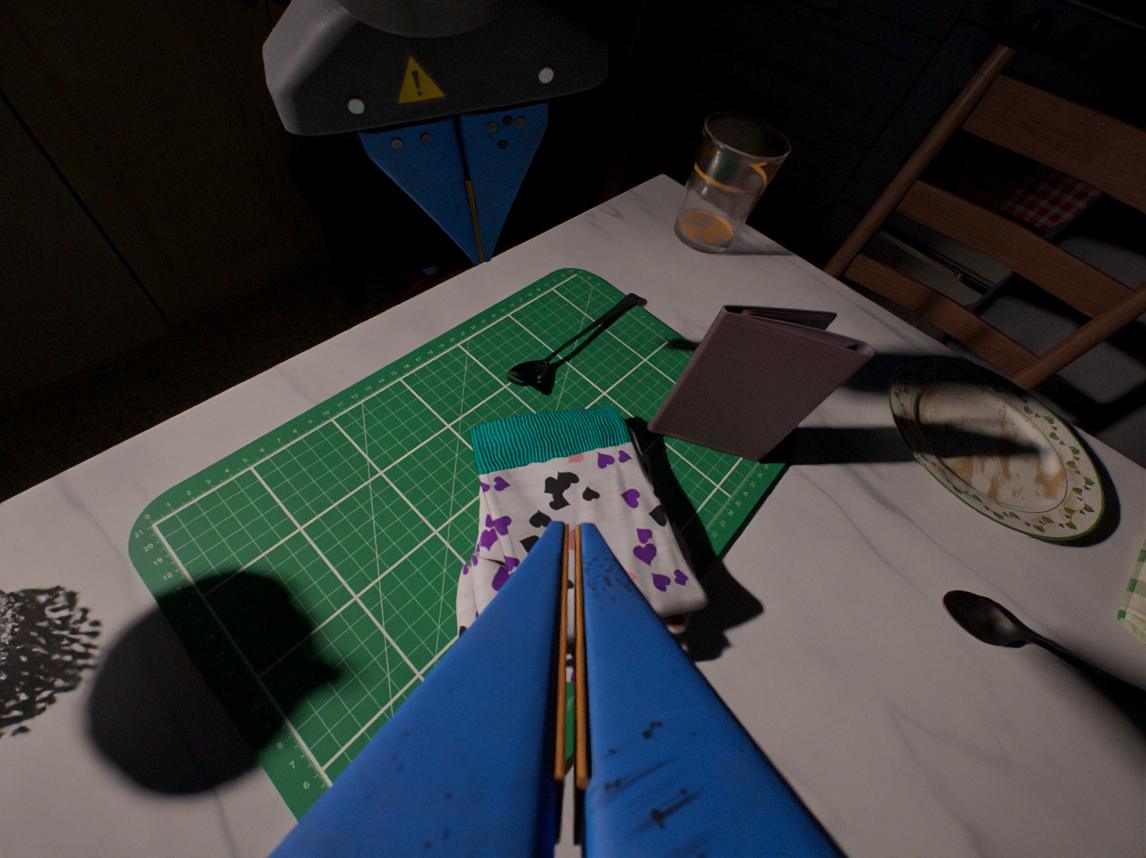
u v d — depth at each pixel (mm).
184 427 275
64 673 204
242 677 211
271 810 190
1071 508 334
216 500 252
